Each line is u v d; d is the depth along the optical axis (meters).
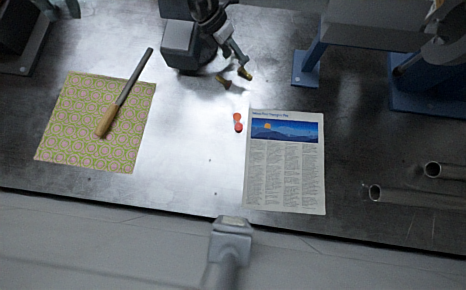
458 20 0.418
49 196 0.596
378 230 0.493
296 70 0.581
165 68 0.597
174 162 0.533
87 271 0.185
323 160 0.532
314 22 0.633
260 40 0.618
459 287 0.295
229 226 0.260
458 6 0.396
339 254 0.393
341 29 0.395
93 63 0.601
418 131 0.550
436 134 0.548
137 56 0.606
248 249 0.253
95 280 0.172
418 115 0.561
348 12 0.416
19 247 0.216
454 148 0.539
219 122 0.558
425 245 0.485
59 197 0.604
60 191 0.516
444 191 0.514
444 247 0.484
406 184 0.518
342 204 0.507
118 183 0.520
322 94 0.576
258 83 0.585
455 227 0.494
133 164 0.530
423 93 0.561
